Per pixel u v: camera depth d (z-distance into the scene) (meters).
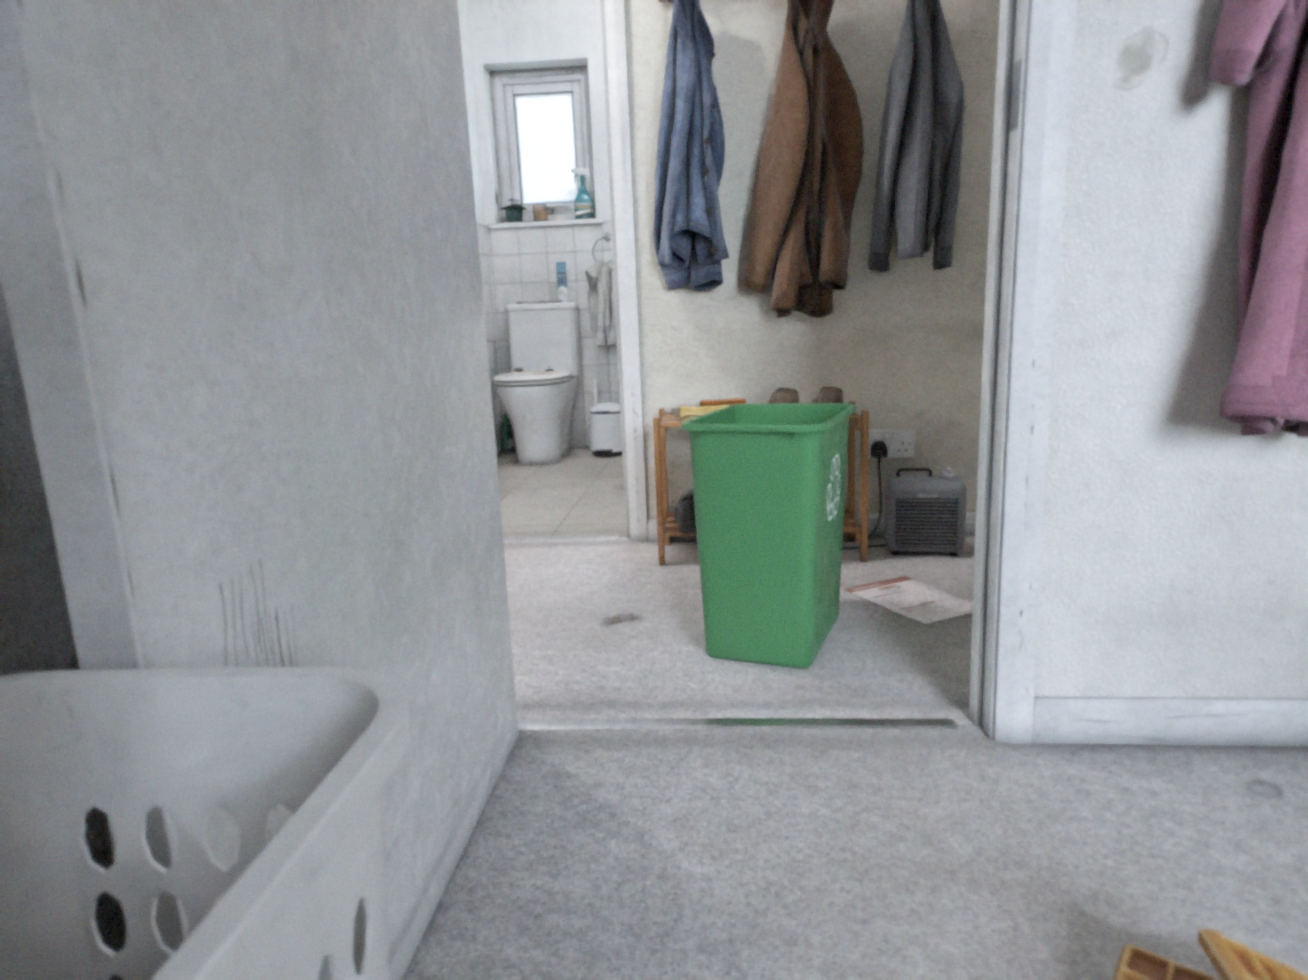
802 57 2.276
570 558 2.538
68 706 0.474
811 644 1.676
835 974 0.912
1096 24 1.163
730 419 1.928
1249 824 1.148
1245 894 1.016
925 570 2.285
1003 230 1.264
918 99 2.262
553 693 1.618
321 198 0.772
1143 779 1.259
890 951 0.941
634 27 2.398
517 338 4.511
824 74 2.299
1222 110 1.174
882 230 2.369
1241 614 1.317
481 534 1.246
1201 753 1.326
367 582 0.847
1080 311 1.240
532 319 4.483
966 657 1.710
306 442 0.731
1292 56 1.082
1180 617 1.324
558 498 3.406
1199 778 1.258
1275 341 1.082
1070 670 1.355
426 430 1.025
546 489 3.602
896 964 0.923
